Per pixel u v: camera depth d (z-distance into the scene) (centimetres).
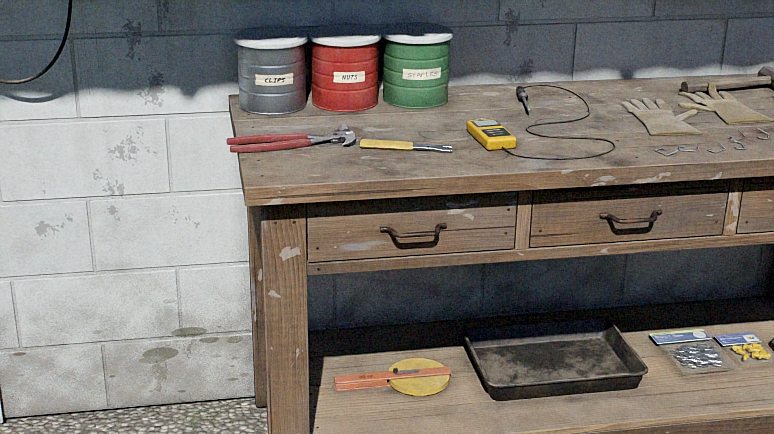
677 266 303.1
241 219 273.9
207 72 257.6
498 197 222.4
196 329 283.5
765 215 235.8
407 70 248.5
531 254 229.1
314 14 256.7
